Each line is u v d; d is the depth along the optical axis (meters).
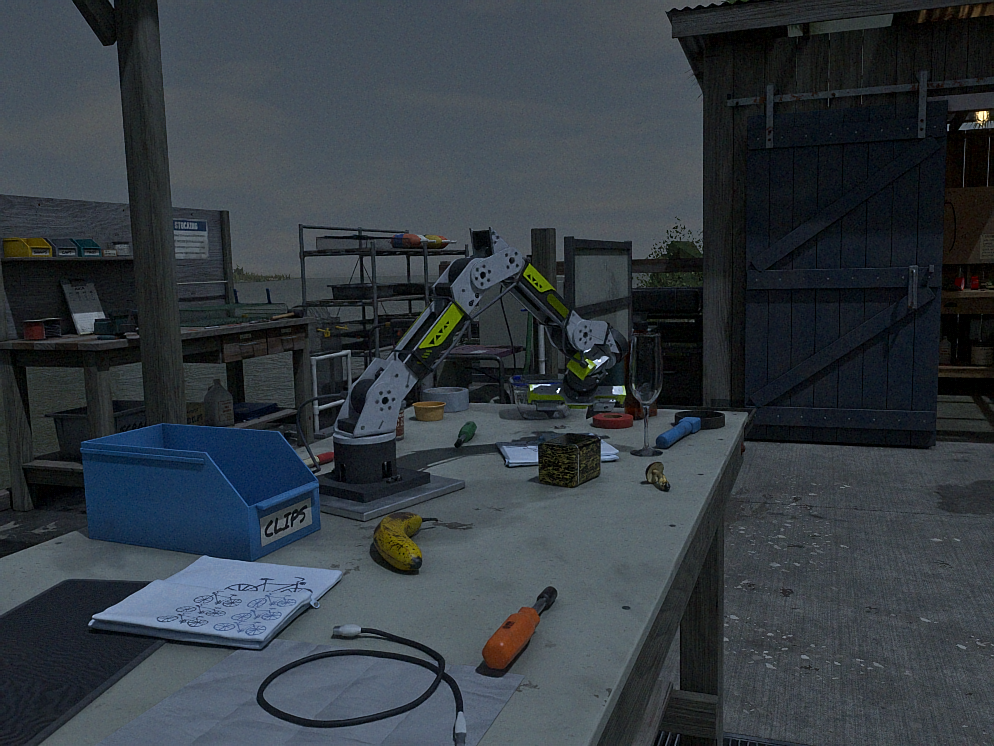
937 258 5.235
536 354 3.721
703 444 1.637
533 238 3.661
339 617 0.871
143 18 2.464
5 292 4.456
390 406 1.318
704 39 5.411
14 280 4.504
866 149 5.294
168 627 0.814
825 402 5.557
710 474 1.409
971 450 5.331
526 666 0.755
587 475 1.376
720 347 5.793
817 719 2.287
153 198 2.514
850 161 5.333
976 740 2.170
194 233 5.782
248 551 1.041
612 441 1.686
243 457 1.204
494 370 4.097
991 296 7.105
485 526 1.161
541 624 0.842
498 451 1.622
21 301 4.546
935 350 5.301
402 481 1.304
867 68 5.284
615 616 0.856
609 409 1.695
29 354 4.380
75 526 4.212
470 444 1.692
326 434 6.214
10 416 4.446
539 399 1.670
